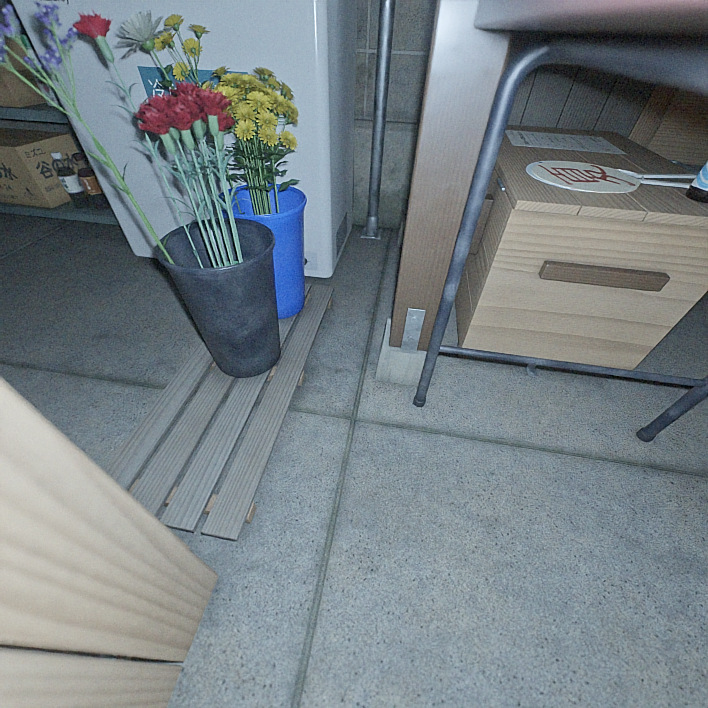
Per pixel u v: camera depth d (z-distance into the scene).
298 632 0.522
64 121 1.135
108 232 1.489
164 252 0.652
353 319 1.092
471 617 0.542
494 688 0.483
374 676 0.489
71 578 0.264
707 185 0.610
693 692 0.486
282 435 0.773
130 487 0.644
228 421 0.744
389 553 0.605
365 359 0.967
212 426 0.734
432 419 0.818
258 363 0.814
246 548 0.604
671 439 0.796
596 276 0.672
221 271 0.591
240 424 0.739
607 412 0.849
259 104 0.636
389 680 0.486
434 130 0.506
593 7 0.109
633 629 0.537
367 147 1.387
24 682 0.237
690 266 0.649
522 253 0.687
